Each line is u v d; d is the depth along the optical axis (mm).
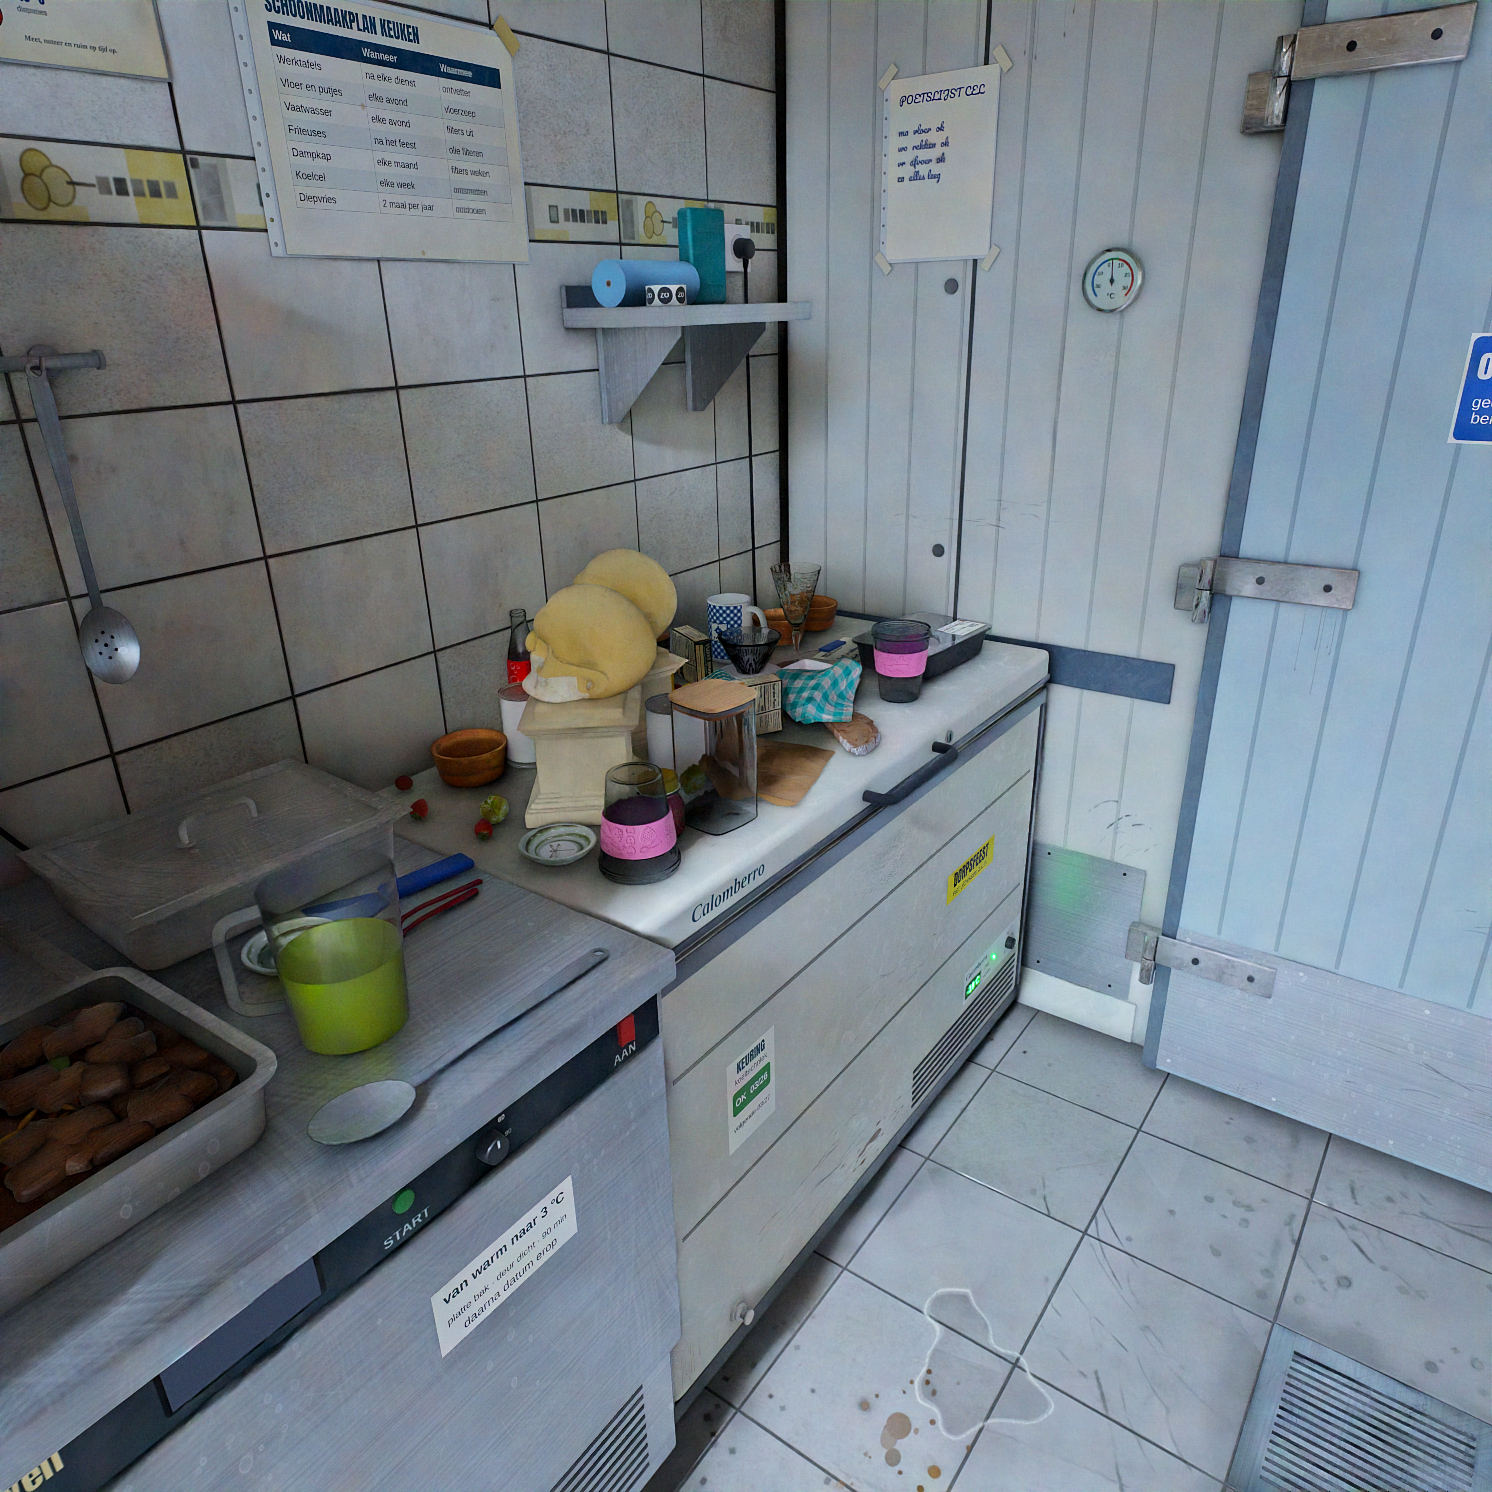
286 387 1391
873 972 1698
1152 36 1659
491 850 1340
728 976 1336
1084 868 2209
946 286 1980
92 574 1193
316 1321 808
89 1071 814
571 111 1670
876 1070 1795
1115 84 1711
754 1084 1451
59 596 1226
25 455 1168
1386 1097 1909
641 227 1845
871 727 1657
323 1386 827
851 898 1574
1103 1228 1829
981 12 1794
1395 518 1611
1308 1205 1866
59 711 1252
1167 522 1885
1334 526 1663
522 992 1000
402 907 1149
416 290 1516
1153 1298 1699
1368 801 1765
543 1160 990
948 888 1883
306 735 1526
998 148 1849
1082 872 2215
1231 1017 2038
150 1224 755
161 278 1241
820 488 2292
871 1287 1732
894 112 1933
